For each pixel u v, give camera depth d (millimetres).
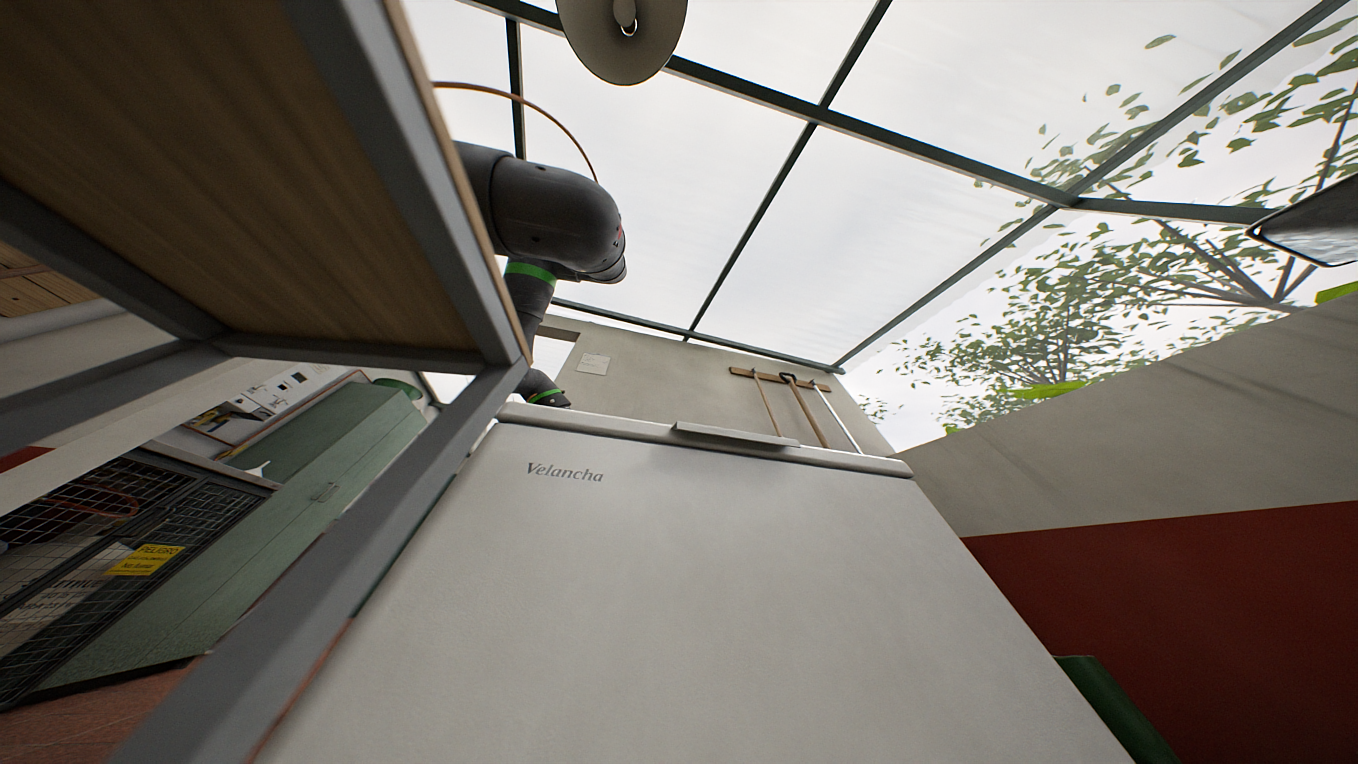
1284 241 582
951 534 505
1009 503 1059
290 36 127
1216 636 677
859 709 291
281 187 178
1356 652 559
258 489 1412
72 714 938
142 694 1094
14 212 185
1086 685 676
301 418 1857
